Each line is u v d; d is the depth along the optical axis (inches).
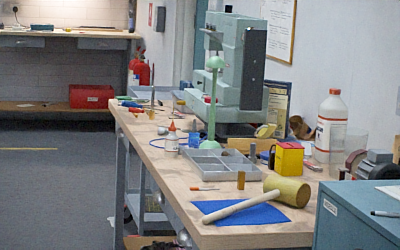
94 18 274.01
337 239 60.27
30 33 246.69
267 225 68.42
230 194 77.71
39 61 272.70
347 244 58.40
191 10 204.88
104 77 279.69
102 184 197.69
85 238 156.63
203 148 93.99
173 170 86.01
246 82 95.06
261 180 83.70
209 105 96.80
